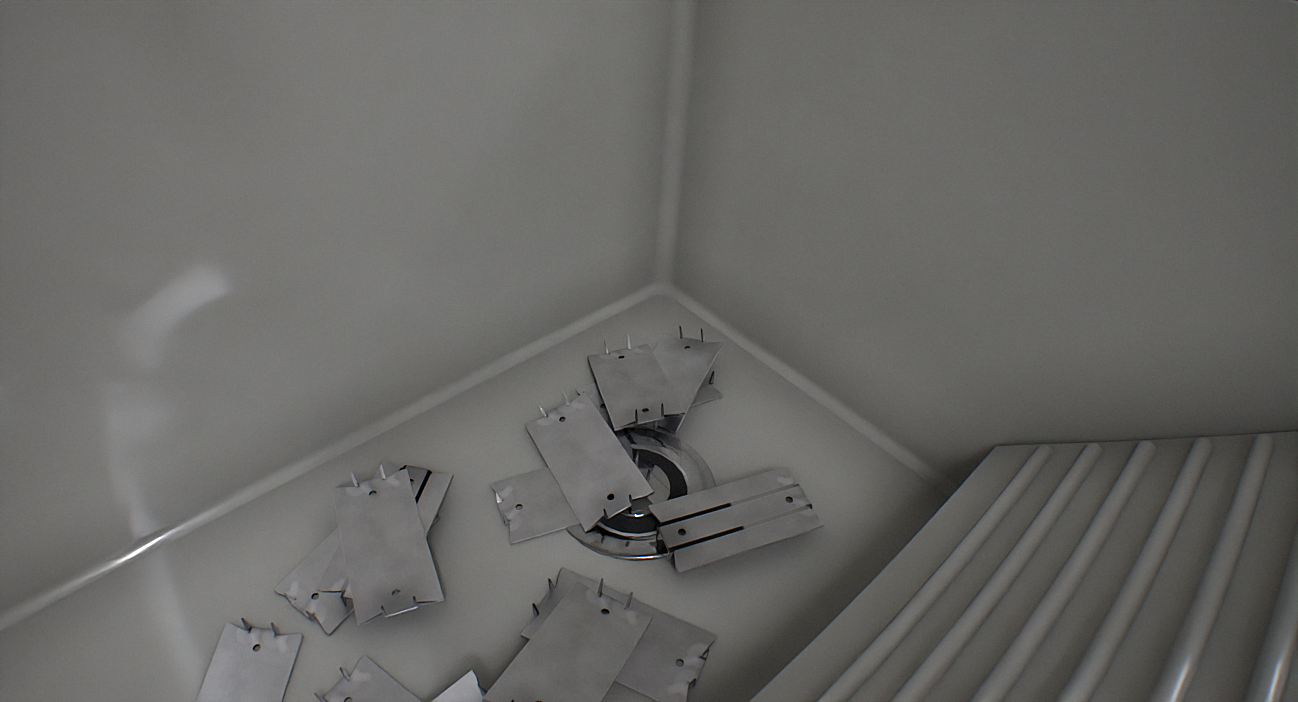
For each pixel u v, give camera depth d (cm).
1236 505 18.5
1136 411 25.7
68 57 19.1
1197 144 20.2
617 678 27.4
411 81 28.4
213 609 28.6
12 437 23.6
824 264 36.4
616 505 33.4
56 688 24.6
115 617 27.6
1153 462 23.9
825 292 37.2
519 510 33.7
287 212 27.7
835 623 24.9
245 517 32.5
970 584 23.1
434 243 33.8
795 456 37.1
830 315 37.6
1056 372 28.1
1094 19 21.3
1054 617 19.2
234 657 26.8
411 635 28.6
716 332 44.7
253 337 29.6
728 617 29.9
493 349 40.7
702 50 36.7
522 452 36.7
